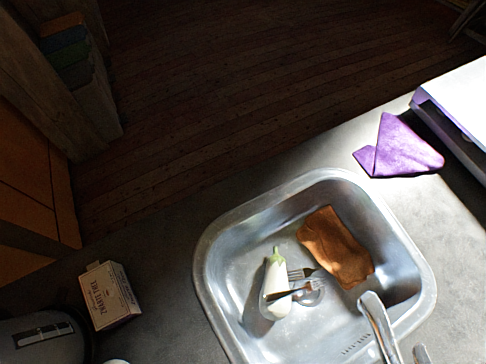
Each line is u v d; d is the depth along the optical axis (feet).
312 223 2.211
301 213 2.239
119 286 1.358
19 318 1.073
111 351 1.344
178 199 5.138
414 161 1.879
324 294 1.957
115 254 1.643
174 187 5.265
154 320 1.446
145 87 6.725
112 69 7.212
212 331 1.422
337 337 1.691
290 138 5.809
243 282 2.014
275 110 6.213
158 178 5.369
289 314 1.888
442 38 8.136
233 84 6.667
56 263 1.597
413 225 1.705
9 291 1.495
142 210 5.030
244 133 5.886
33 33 5.473
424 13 9.037
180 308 1.486
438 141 2.067
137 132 5.971
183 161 5.557
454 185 1.852
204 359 1.341
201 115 6.167
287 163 1.965
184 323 1.443
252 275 2.040
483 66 2.088
